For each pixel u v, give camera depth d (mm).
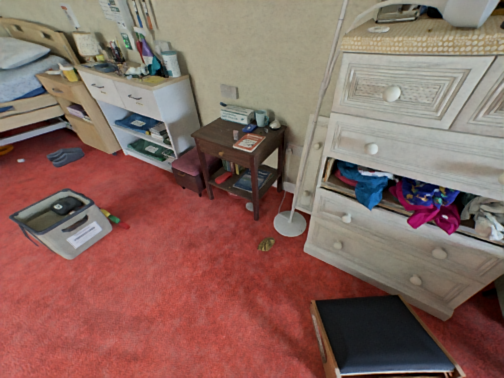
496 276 990
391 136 869
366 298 1213
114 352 1191
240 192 1731
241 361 1136
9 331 1301
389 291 1348
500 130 720
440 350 1003
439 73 710
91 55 2107
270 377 1092
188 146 2092
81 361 1177
